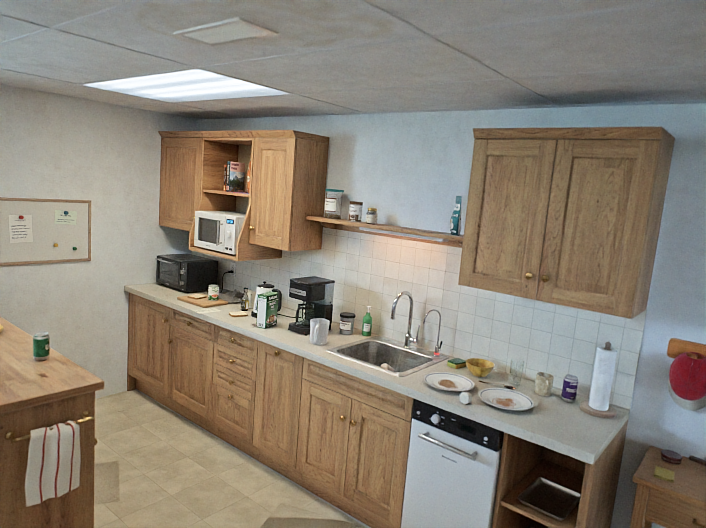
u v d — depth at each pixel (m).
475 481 2.329
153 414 3.975
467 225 2.562
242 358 3.351
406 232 2.960
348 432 2.810
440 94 2.501
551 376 2.567
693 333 2.272
